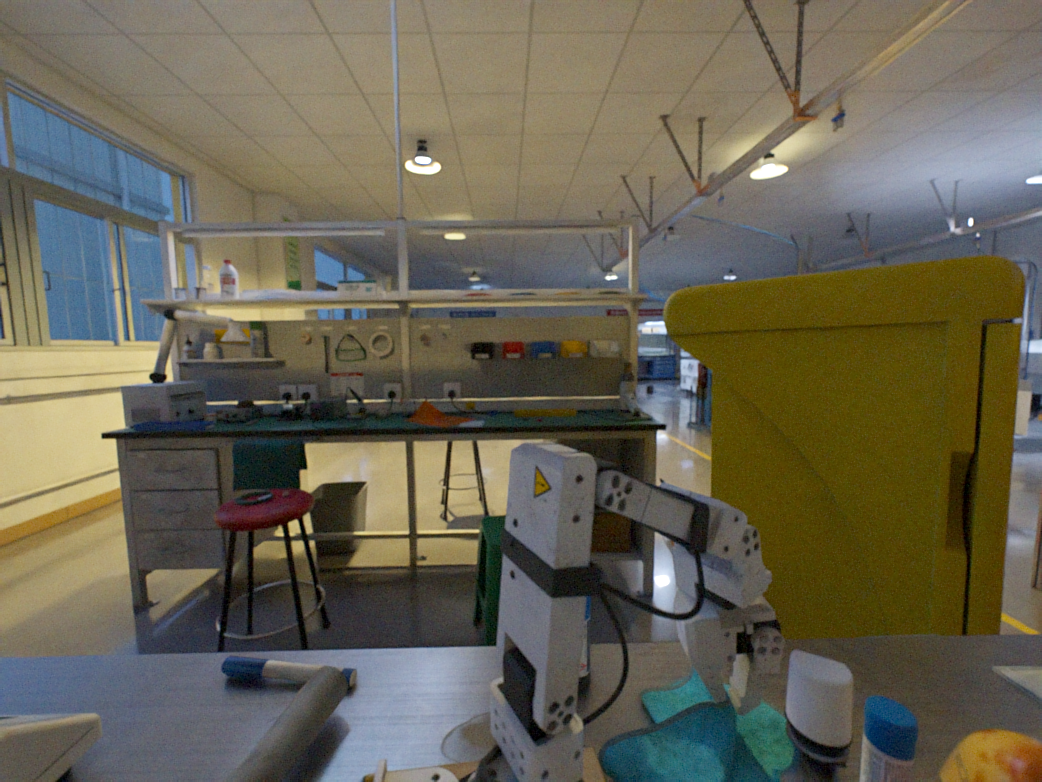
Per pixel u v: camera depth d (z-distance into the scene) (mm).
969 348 867
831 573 1064
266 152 4046
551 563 209
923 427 929
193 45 2623
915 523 950
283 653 462
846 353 995
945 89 3185
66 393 2839
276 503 1469
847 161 4420
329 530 2333
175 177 4108
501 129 3680
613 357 2017
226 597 1394
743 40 2644
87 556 2355
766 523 1139
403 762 338
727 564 305
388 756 343
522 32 2552
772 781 304
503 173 4606
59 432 2828
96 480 3078
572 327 2165
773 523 1129
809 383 1042
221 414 2040
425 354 2167
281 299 1972
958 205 5891
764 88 3142
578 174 4660
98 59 2737
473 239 7372
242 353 2153
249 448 1727
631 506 230
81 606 1890
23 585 2068
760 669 310
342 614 1807
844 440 1011
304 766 336
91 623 1769
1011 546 2327
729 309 1116
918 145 4083
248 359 2063
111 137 3328
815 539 1077
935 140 3987
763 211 6040
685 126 3671
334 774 329
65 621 1785
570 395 2198
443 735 361
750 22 2497
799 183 5007
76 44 2601
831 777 221
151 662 451
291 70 2869
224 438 1817
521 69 2891
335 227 2090
